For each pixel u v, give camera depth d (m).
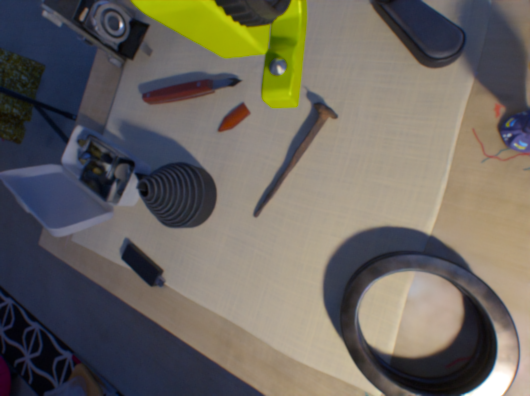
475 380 0.192
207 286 0.315
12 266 2.047
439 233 0.229
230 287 0.302
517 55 0.222
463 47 0.229
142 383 1.424
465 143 0.230
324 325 0.257
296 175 0.287
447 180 0.231
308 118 0.289
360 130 0.266
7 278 2.055
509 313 0.187
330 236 0.265
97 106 0.440
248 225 0.303
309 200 0.278
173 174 0.280
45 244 0.451
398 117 0.253
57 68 2.128
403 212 0.242
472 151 0.227
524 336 0.200
